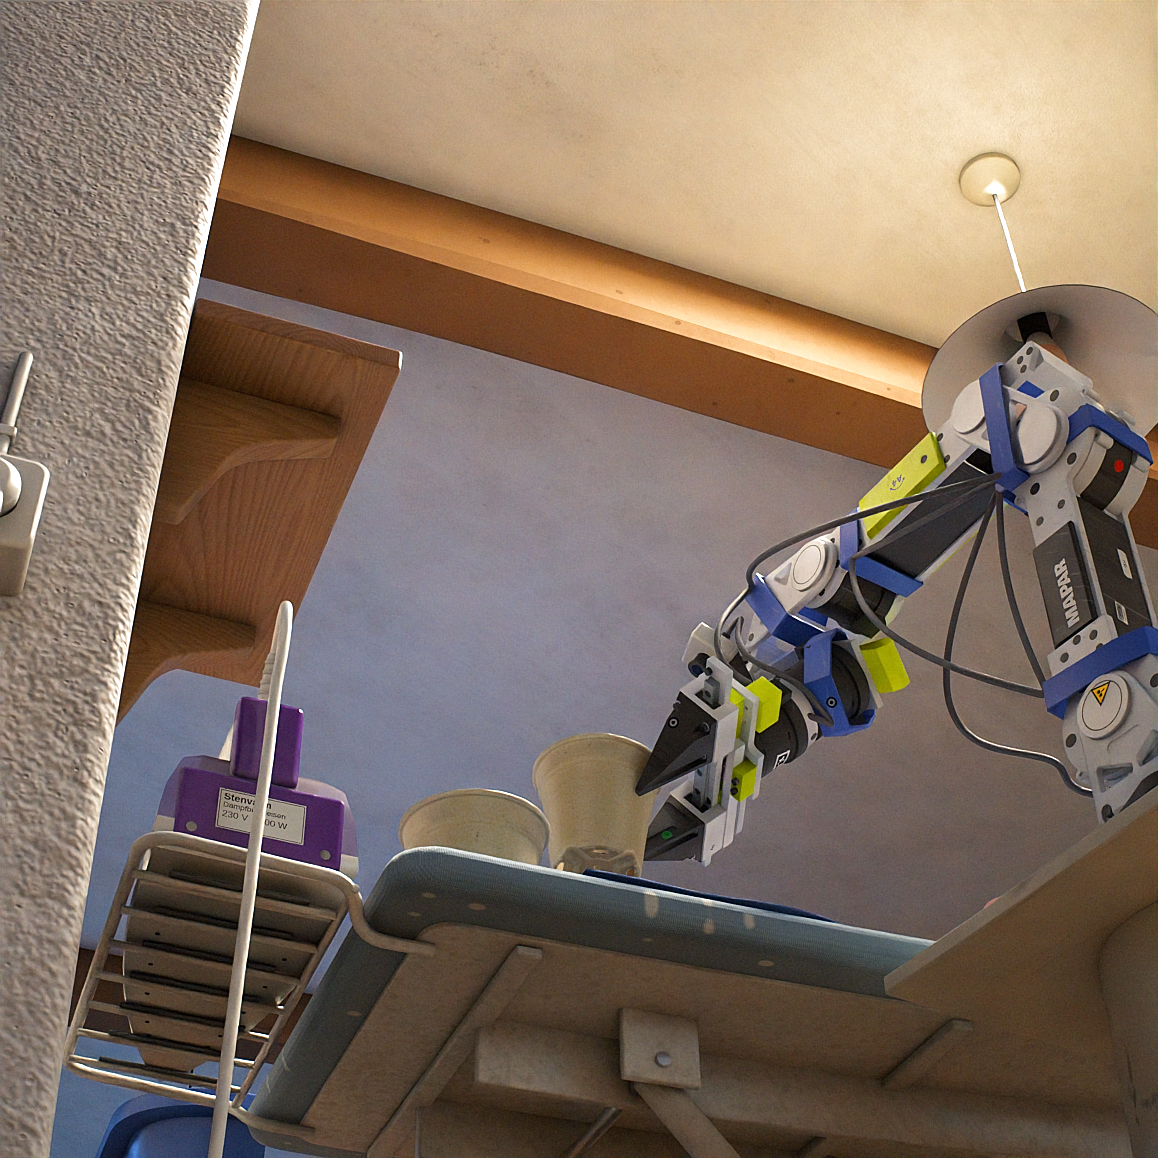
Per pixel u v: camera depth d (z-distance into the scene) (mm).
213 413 1263
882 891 4030
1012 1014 1030
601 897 1002
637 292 2651
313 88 2487
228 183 2467
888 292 2772
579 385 2908
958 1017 1089
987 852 3924
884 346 2802
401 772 3666
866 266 2735
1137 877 924
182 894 1003
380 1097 1155
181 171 1308
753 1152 1216
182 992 1076
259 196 2474
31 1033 856
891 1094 1145
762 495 3097
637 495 3093
